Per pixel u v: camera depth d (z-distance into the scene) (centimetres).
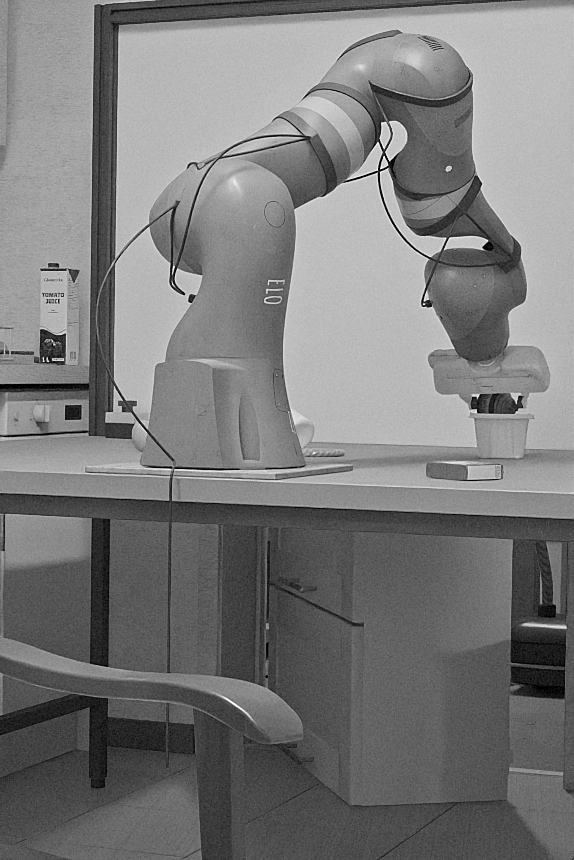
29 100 470.1
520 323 383.9
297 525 263.6
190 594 457.7
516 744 475.4
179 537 458.4
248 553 469.1
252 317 275.3
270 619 475.7
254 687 166.3
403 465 311.0
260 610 474.0
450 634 408.6
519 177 383.2
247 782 427.5
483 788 411.5
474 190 309.5
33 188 470.3
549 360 381.8
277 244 274.5
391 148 393.5
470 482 266.9
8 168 472.7
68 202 466.9
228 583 458.2
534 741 479.6
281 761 450.9
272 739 159.4
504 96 384.0
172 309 413.6
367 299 396.3
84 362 466.4
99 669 178.5
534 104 381.7
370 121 292.0
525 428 339.2
